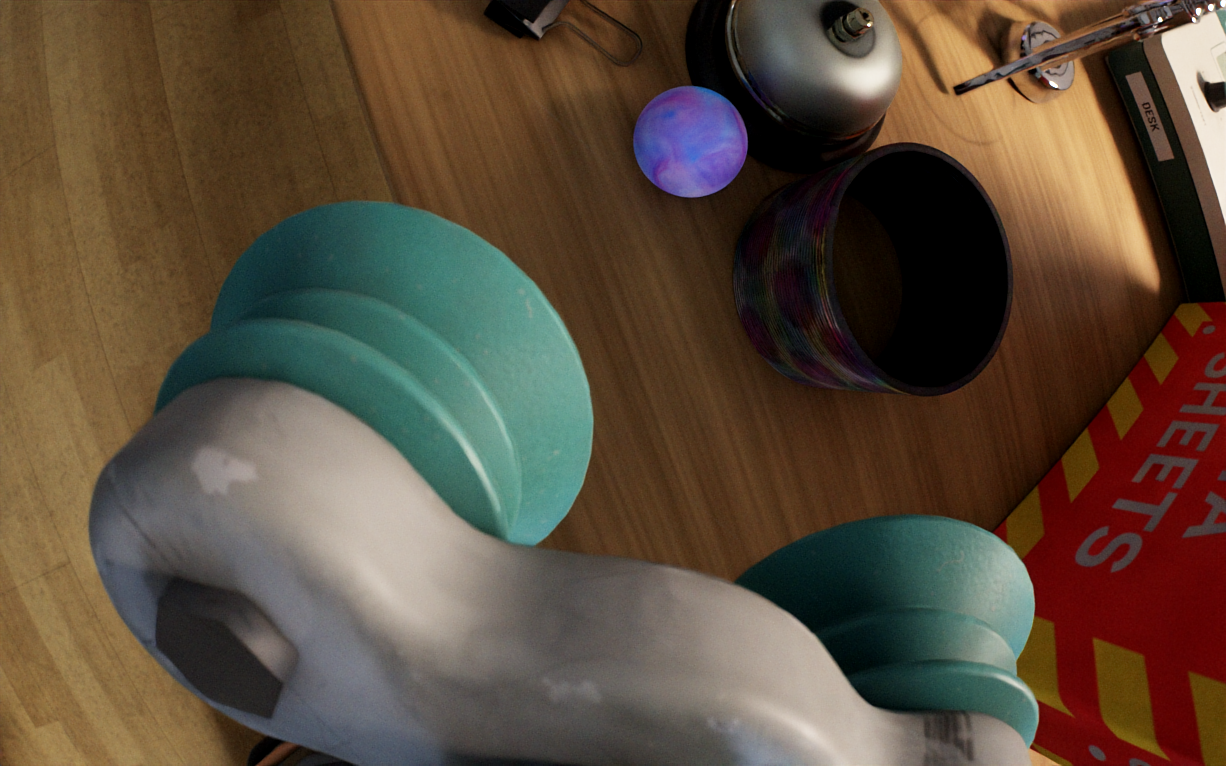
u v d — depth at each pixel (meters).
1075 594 0.223
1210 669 0.150
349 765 0.673
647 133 0.217
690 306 0.249
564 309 0.238
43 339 0.778
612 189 0.241
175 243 0.837
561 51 0.235
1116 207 0.317
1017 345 0.294
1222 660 0.149
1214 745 0.127
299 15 0.869
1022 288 0.294
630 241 0.243
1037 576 0.246
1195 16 0.193
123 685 0.812
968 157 0.284
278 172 0.875
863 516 0.272
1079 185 0.307
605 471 0.243
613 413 0.243
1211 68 0.288
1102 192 0.313
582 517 0.241
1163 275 0.331
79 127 0.779
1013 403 0.294
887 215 0.263
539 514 0.057
